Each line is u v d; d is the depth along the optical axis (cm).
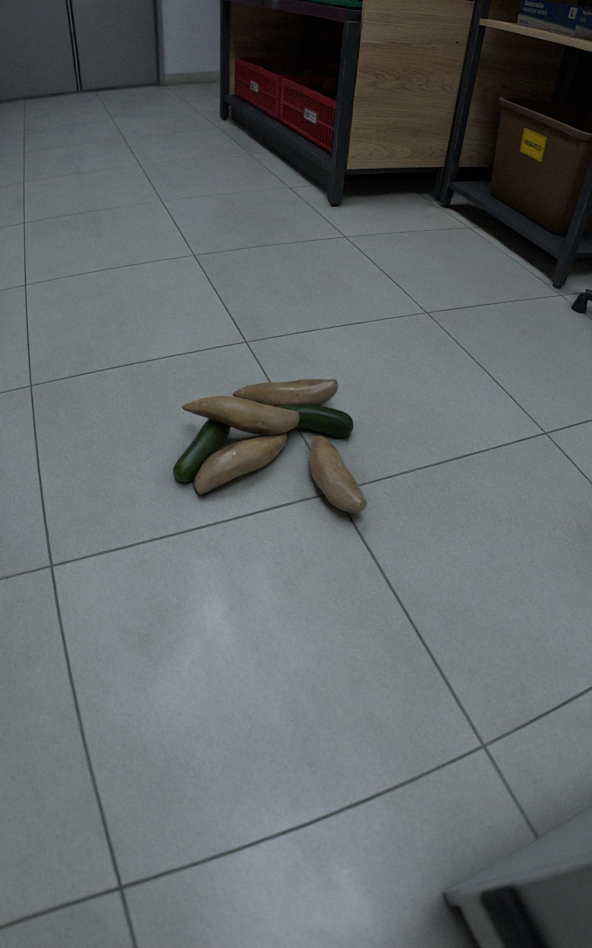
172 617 75.8
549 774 62.6
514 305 141.9
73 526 85.2
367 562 84.1
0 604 74.6
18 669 68.3
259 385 104.6
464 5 143.7
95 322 124.7
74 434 99.2
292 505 90.9
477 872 54.6
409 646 74.8
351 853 56.0
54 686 67.2
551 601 80.6
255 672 71.1
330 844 56.6
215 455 90.5
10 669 68.1
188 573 80.9
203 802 59.1
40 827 55.1
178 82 333.8
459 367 120.1
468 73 154.6
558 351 128.1
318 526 88.3
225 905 51.4
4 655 69.4
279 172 203.6
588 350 129.8
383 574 82.9
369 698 69.4
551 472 99.6
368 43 144.1
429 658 73.6
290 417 97.1
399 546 86.5
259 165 208.9
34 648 70.6
